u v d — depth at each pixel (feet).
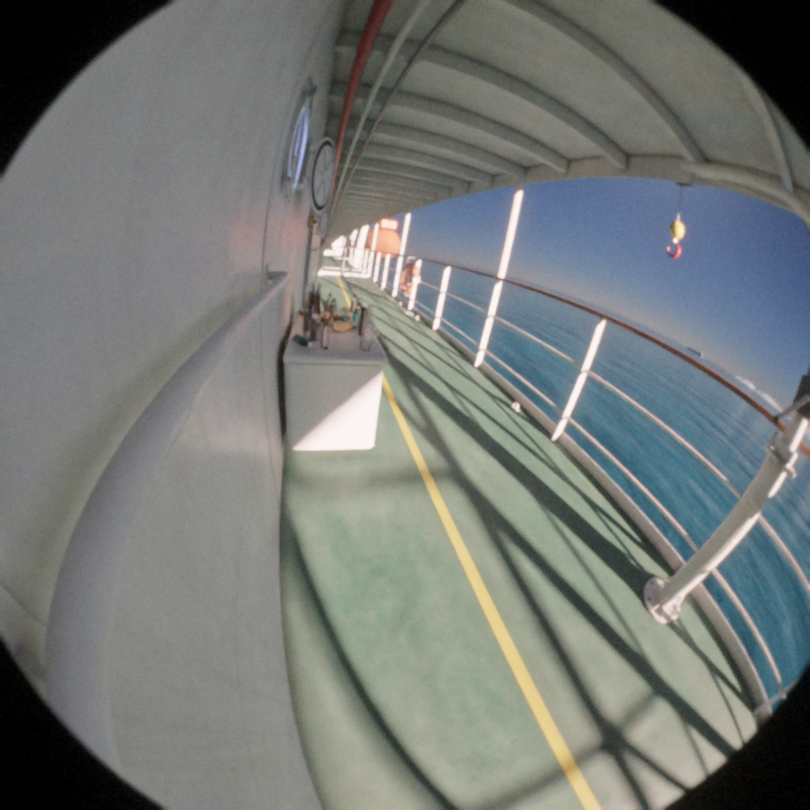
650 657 2.143
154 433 0.417
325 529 3.874
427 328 14.779
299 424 4.645
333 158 4.102
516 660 2.478
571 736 1.419
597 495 5.401
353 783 0.998
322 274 30.951
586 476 5.957
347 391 4.598
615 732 1.262
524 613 3.082
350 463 5.210
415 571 3.542
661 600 2.893
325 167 3.945
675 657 1.974
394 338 12.258
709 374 3.141
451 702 2.010
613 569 3.708
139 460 0.353
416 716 1.838
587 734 1.380
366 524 4.105
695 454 3.447
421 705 1.962
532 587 3.453
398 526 4.179
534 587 3.454
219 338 0.845
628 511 4.905
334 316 5.529
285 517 3.883
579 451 6.431
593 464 5.987
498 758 1.330
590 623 2.870
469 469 5.632
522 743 1.471
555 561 3.877
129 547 0.267
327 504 4.285
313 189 3.793
